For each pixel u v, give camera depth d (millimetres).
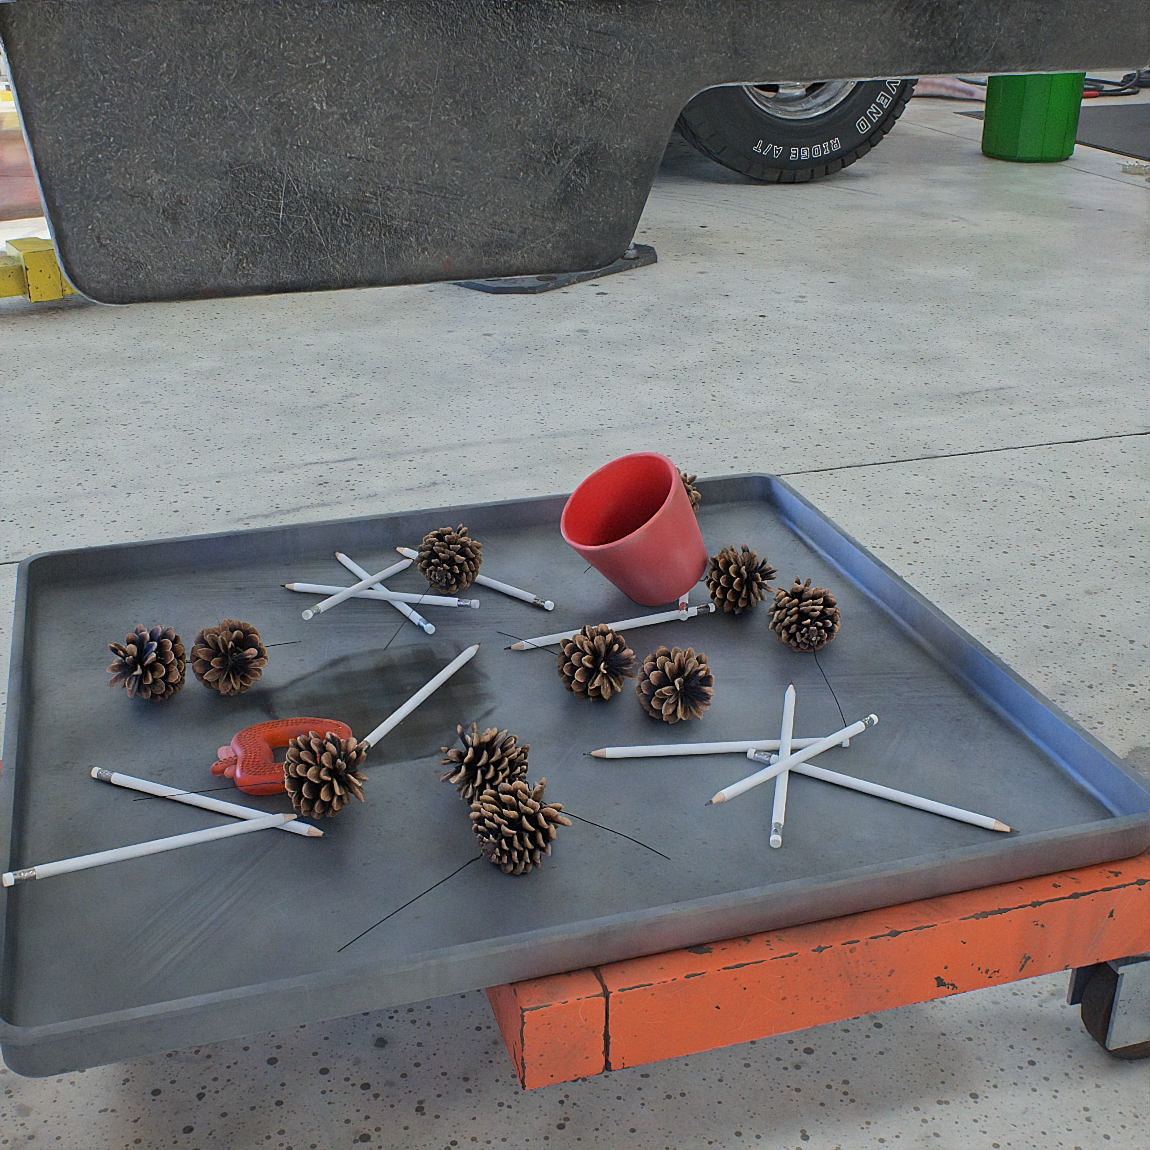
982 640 1593
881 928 877
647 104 849
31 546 1823
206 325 2753
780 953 856
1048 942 916
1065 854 917
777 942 865
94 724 1086
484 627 1229
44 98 755
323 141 804
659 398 2355
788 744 1030
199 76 773
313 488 2000
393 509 1932
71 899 897
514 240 858
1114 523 1888
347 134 807
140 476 2041
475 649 1180
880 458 2105
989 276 3102
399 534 1374
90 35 750
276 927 873
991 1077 1006
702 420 2257
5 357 2563
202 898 898
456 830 963
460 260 853
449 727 1082
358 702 1115
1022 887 913
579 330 2721
